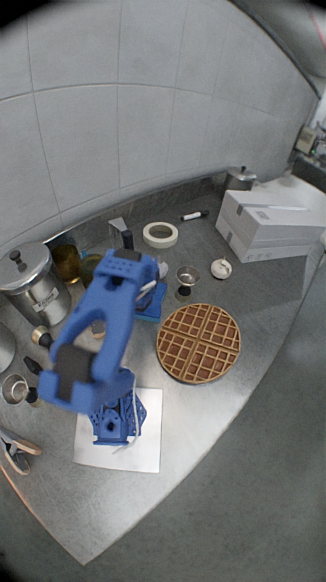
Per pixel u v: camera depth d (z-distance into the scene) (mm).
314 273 646
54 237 441
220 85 446
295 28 1148
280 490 836
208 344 396
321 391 1239
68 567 422
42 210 388
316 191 1324
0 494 584
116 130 379
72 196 429
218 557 578
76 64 191
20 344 373
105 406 277
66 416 314
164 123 455
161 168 587
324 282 1952
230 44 312
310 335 1518
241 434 1046
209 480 875
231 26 249
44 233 433
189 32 235
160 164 571
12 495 609
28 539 467
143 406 327
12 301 307
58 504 213
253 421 1097
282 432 1061
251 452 983
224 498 813
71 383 135
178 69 326
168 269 553
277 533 658
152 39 219
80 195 445
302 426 1085
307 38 1307
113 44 192
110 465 270
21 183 304
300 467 920
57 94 220
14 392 270
